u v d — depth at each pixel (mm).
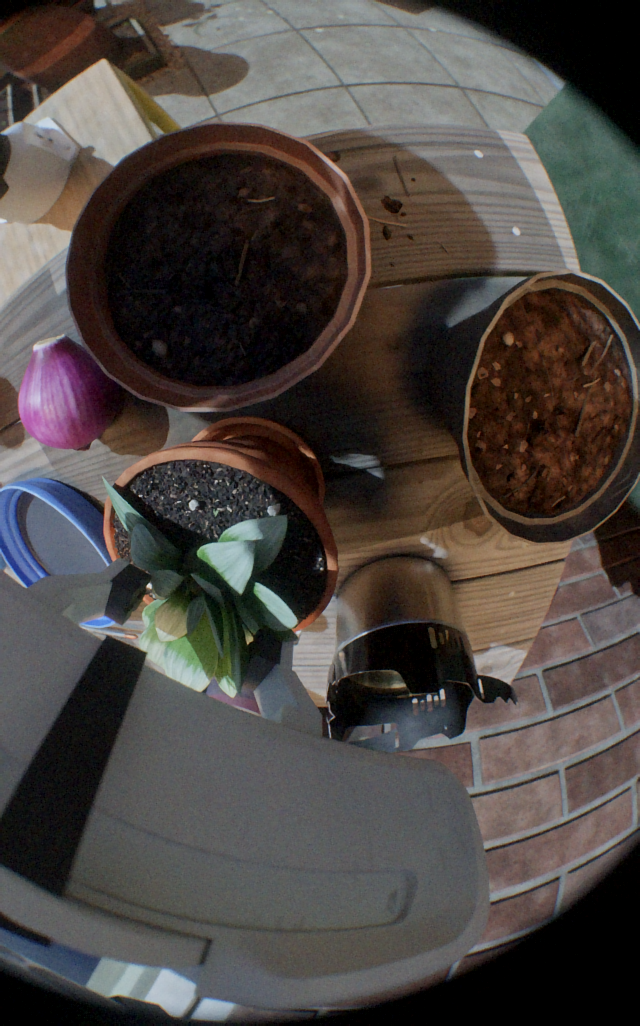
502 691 114
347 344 156
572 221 110
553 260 86
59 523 287
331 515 210
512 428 89
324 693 322
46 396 158
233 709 66
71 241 82
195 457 112
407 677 126
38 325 197
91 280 100
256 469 108
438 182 91
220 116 539
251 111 508
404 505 191
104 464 242
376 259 128
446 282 122
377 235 121
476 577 203
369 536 209
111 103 183
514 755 183
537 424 83
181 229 87
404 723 171
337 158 100
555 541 85
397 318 141
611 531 340
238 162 68
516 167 62
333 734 162
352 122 463
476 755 213
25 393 160
